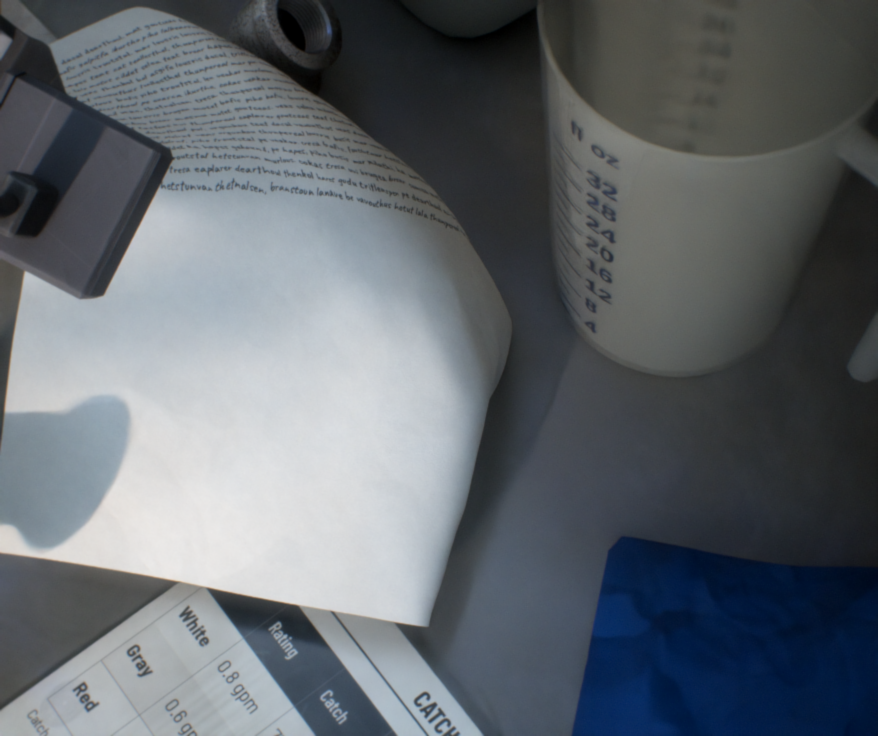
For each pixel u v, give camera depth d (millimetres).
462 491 597
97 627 616
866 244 669
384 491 588
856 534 618
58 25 733
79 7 737
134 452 590
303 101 632
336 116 635
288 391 590
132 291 559
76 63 647
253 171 568
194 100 616
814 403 641
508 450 638
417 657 604
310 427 593
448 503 592
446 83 711
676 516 624
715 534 620
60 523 596
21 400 575
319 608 613
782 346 651
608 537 621
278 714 597
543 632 607
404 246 599
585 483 631
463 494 598
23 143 348
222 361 582
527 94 707
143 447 590
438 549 589
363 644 607
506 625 609
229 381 586
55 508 594
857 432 635
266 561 596
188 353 578
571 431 640
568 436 639
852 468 629
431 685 599
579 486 631
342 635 608
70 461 588
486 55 716
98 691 604
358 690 600
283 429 593
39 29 712
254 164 571
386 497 588
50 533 597
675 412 642
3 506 592
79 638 614
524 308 664
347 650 606
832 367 647
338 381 590
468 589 615
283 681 602
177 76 631
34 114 348
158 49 648
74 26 732
